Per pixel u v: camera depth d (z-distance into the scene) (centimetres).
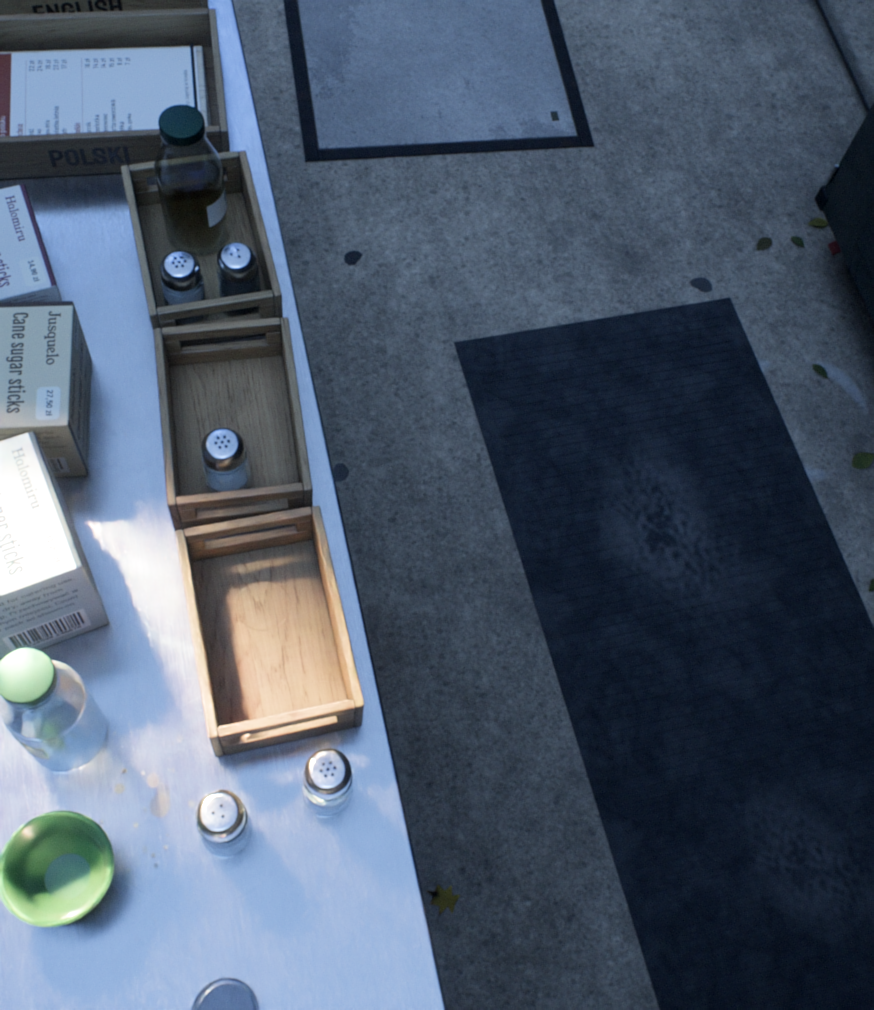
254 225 116.9
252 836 94.7
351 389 219.3
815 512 216.4
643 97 260.4
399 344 224.9
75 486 107.1
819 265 243.4
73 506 106.2
